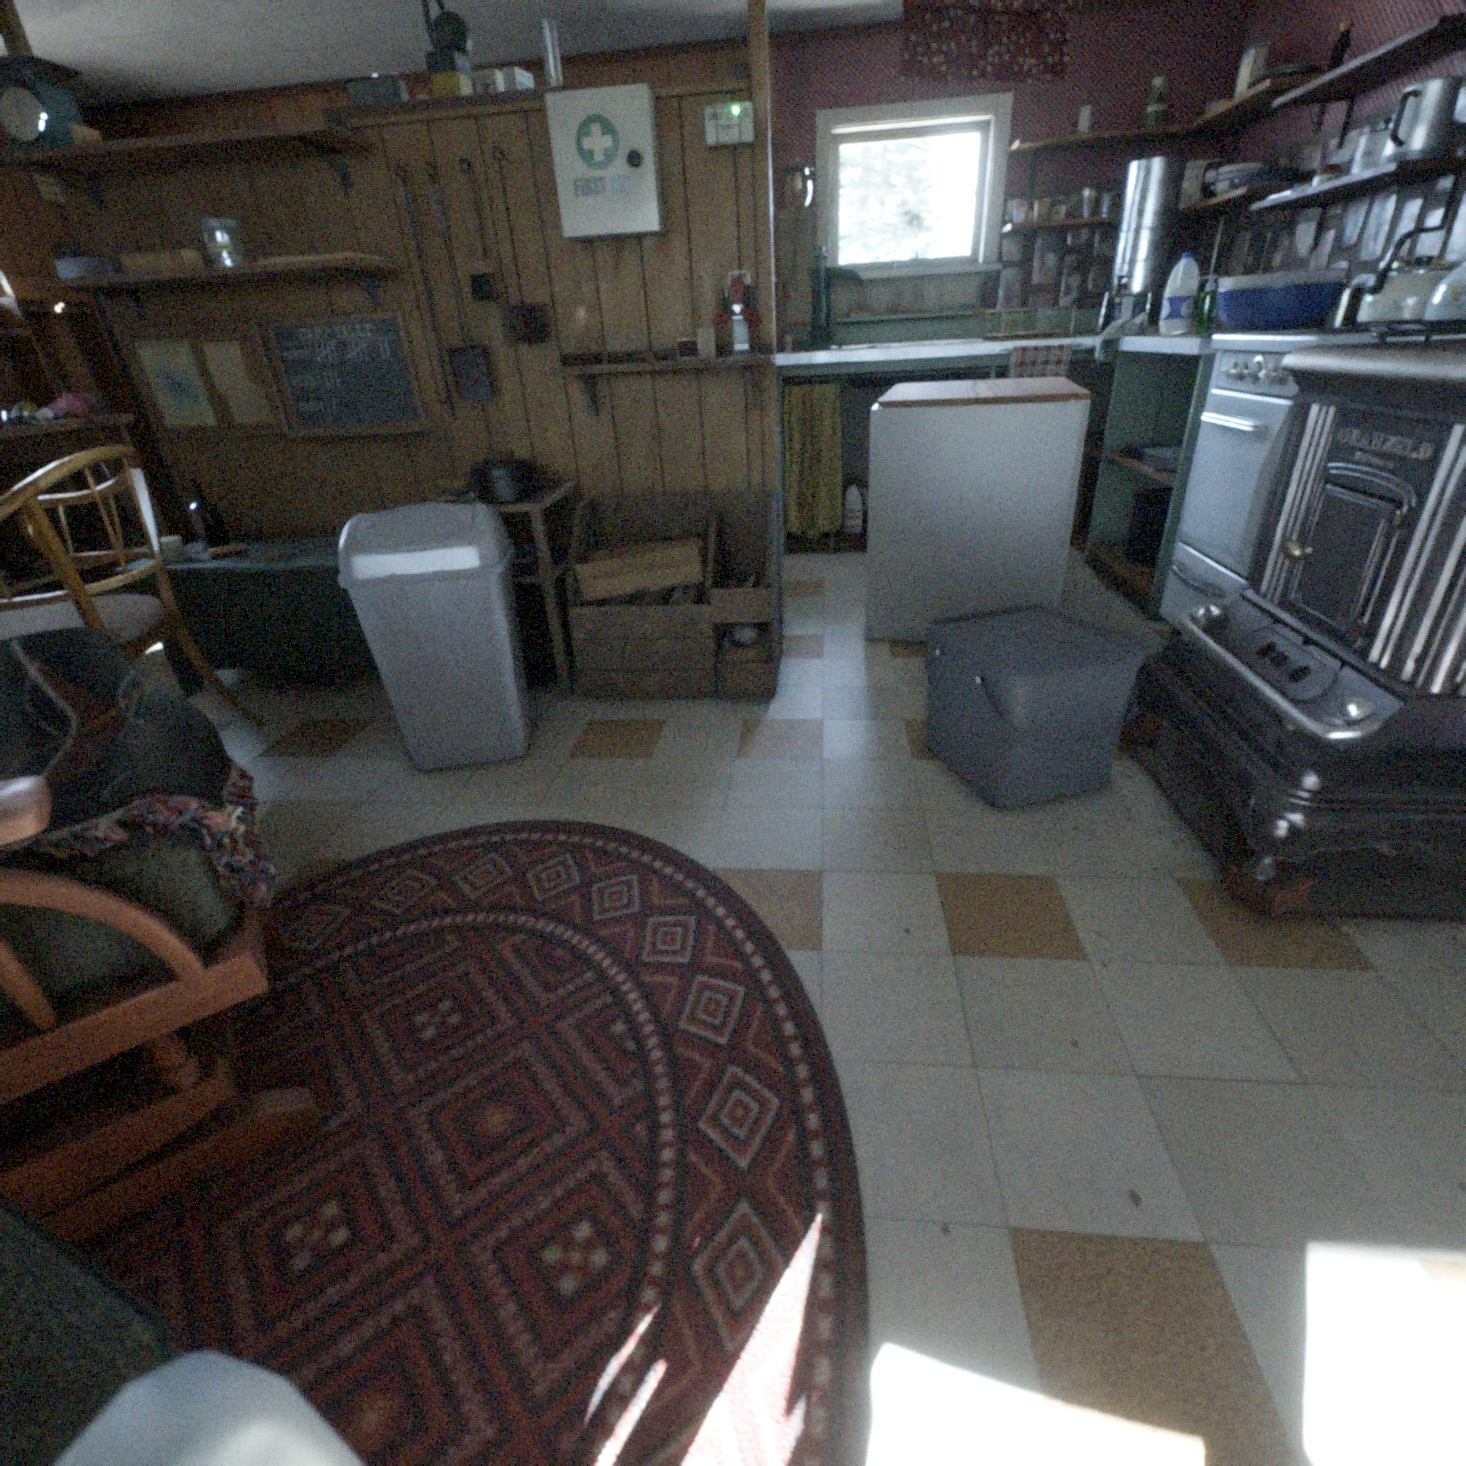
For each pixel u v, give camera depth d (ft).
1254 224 9.976
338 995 4.285
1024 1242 2.960
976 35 6.467
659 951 4.458
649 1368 2.650
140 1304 1.581
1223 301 7.838
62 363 11.879
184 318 7.481
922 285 11.972
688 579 7.208
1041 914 4.583
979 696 5.428
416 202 6.807
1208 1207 3.039
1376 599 4.302
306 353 7.485
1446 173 6.710
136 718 3.714
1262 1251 2.887
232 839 3.140
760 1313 2.781
